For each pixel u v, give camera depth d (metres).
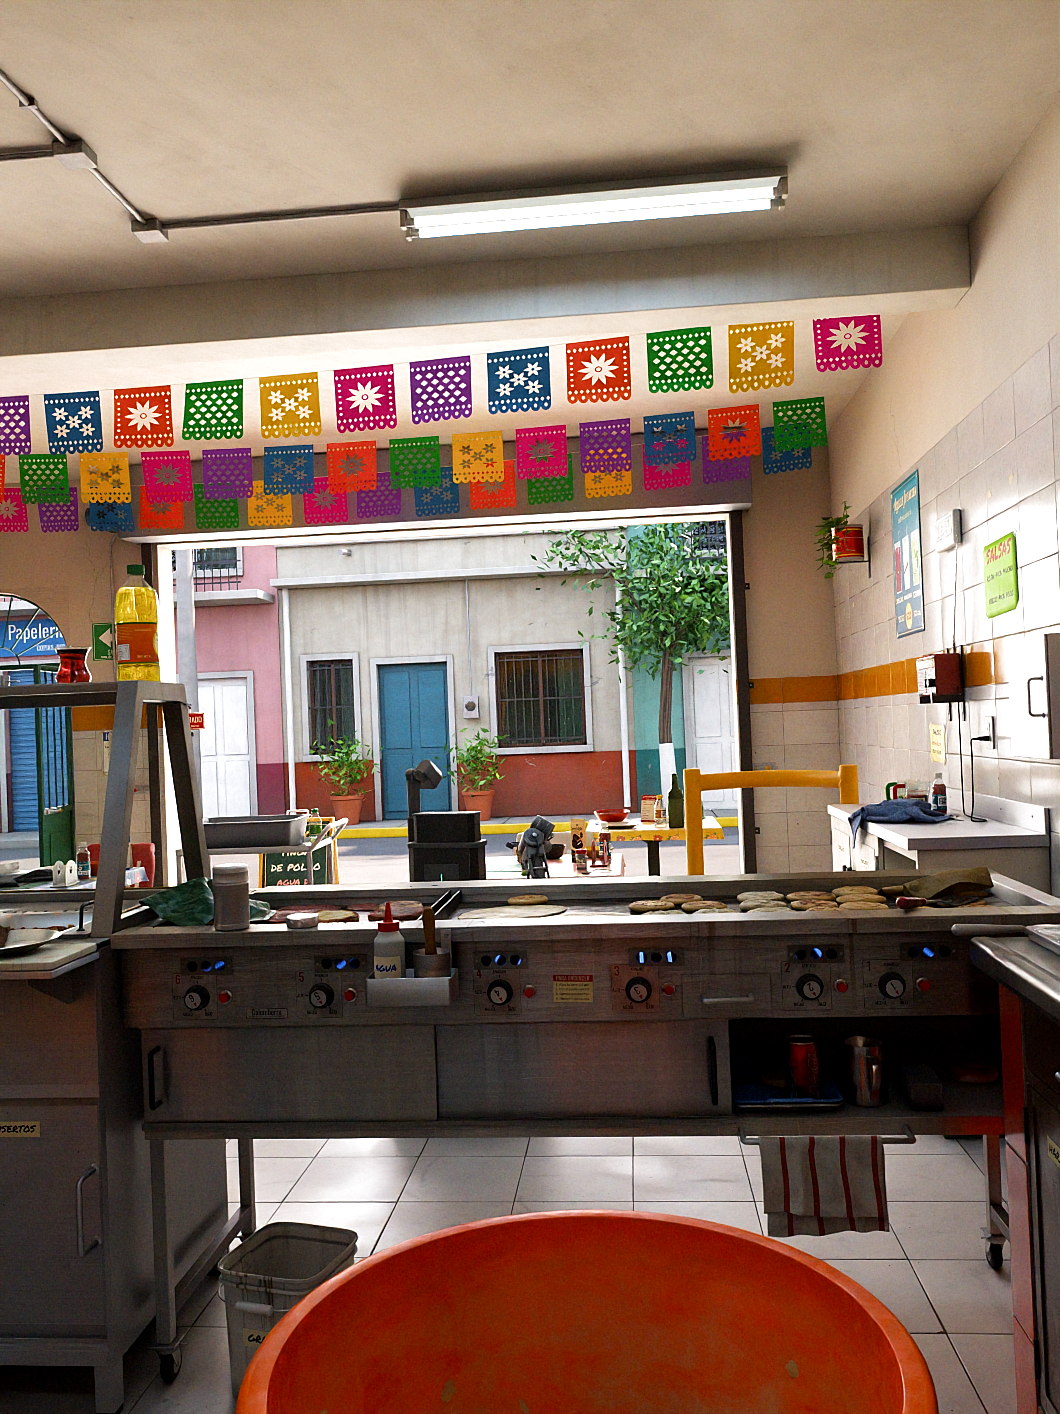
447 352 5.073
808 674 6.800
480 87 2.984
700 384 4.507
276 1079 2.228
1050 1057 1.750
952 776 4.400
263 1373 0.982
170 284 4.196
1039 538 3.376
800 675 6.804
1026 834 3.395
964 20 2.776
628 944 2.145
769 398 6.006
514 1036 2.202
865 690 5.965
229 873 2.183
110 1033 2.205
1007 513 3.650
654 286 4.044
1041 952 1.852
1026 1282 1.893
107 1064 2.187
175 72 2.864
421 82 2.951
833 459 6.647
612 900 2.600
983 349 3.846
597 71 2.932
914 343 4.734
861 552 5.689
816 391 5.910
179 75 2.878
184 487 5.915
